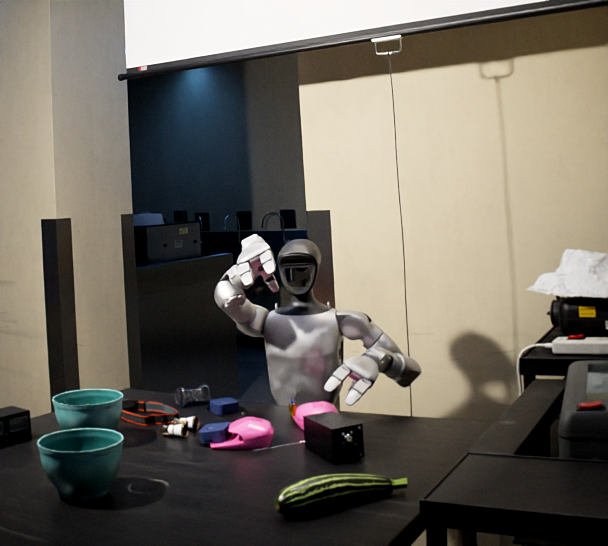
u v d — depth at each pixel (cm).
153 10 289.6
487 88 260.3
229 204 785.0
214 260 553.7
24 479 154.7
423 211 269.4
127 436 183.9
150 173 841.6
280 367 214.9
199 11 278.3
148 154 844.9
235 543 121.0
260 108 773.9
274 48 260.3
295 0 257.6
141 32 291.9
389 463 153.7
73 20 388.7
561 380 165.9
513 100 255.1
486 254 255.9
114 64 409.9
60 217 366.3
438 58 270.6
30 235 372.3
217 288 210.5
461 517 105.2
